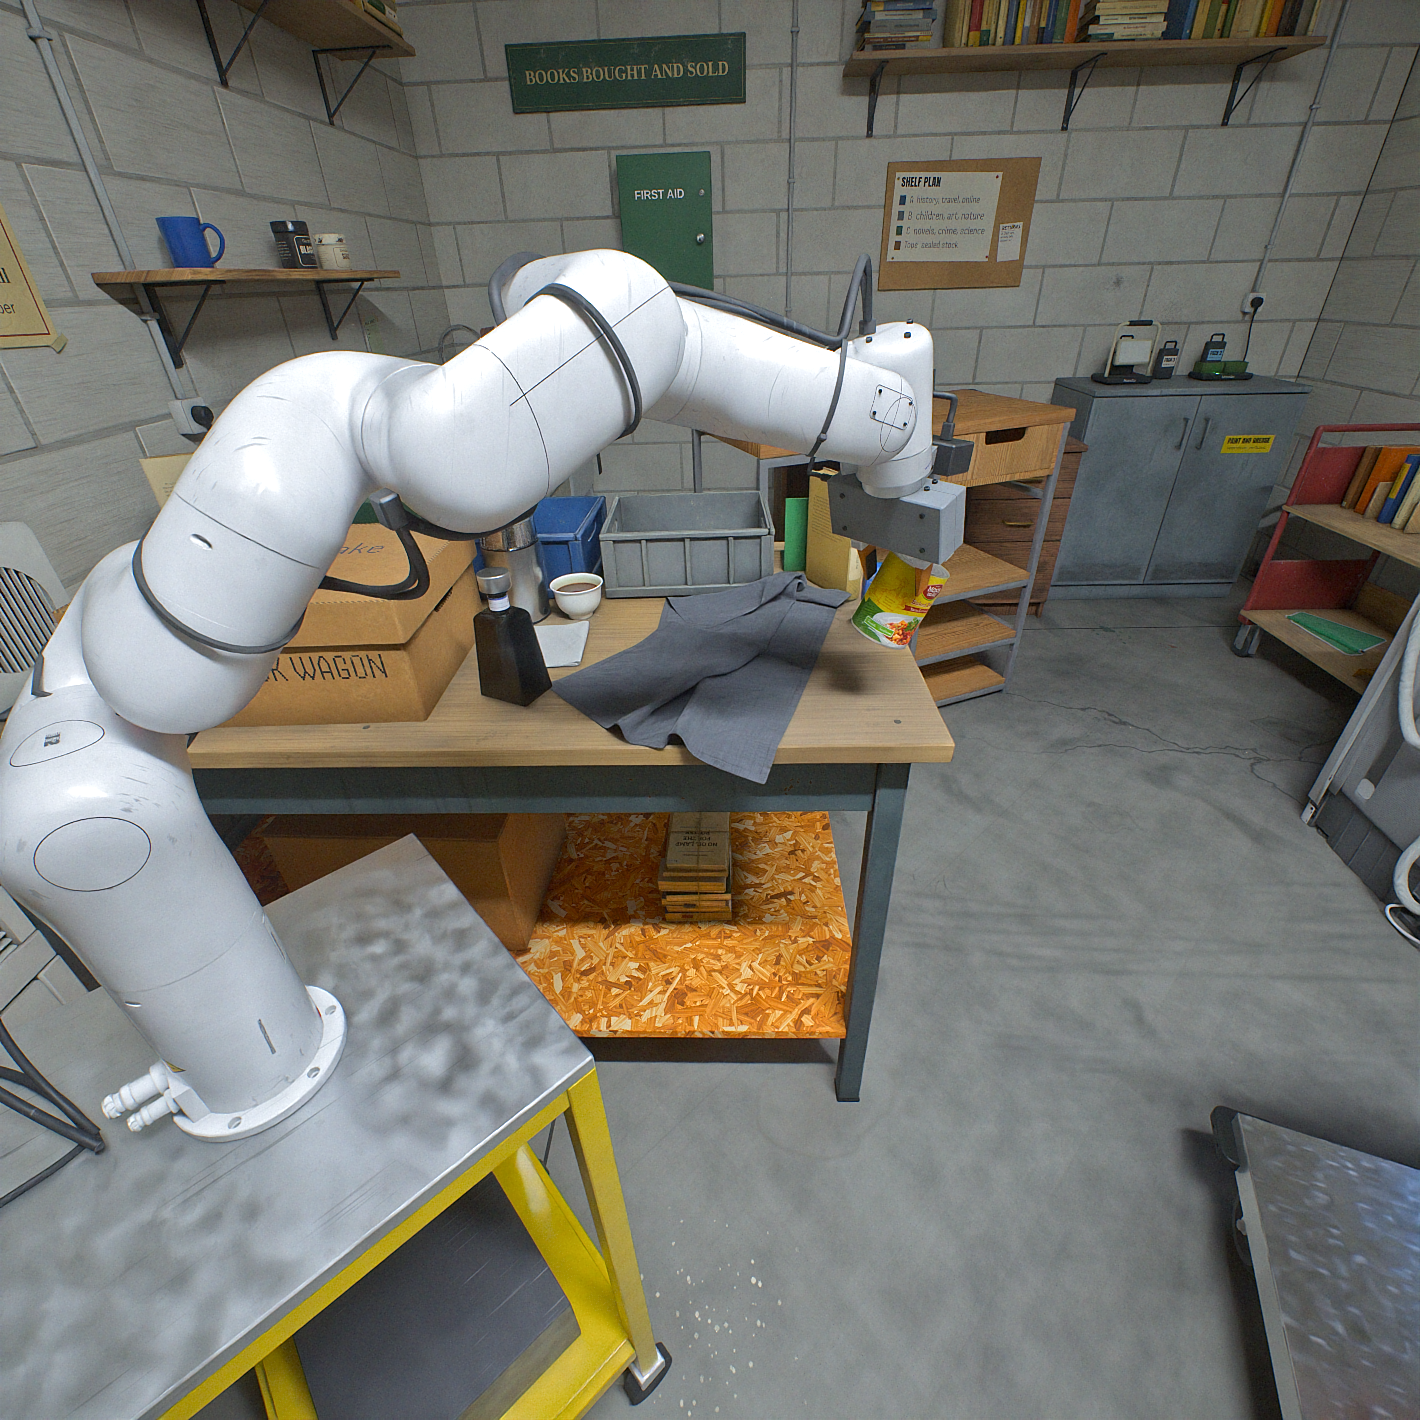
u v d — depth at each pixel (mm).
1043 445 2046
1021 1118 1270
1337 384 2852
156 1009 436
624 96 2594
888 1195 1170
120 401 1392
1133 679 2597
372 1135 496
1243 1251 1058
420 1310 803
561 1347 833
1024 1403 946
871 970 1100
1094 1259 1083
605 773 912
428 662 917
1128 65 2484
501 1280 826
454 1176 481
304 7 1726
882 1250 1104
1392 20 2431
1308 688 2506
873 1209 1153
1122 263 2851
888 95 2588
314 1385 749
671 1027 1210
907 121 2627
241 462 360
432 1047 553
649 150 2695
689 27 2501
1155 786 2064
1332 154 2639
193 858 415
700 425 526
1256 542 3318
